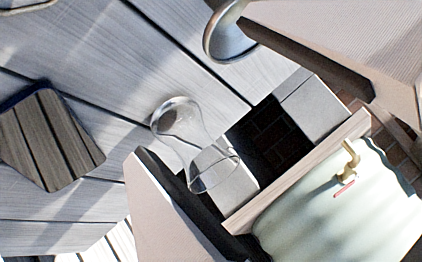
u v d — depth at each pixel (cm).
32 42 22.8
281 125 174.3
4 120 24.8
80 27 24.3
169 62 33.1
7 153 27.7
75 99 30.0
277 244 111.4
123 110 34.6
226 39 17.7
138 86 33.2
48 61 24.9
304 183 105.2
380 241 94.7
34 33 22.4
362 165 105.0
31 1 20.5
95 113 32.5
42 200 38.0
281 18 6.4
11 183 32.6
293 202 106.1
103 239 80.2
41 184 34.0
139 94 34.1
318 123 107.9
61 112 28.1
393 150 152.2
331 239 99.5
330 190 102.0
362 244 95.7
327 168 105.1
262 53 41.0
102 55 27.7
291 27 6.1
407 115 5.3
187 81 37.0
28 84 25.4
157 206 6.1
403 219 97.6
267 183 125.2
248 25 6.9
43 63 24.7
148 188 6.5
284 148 171.6
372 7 5.3
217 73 39.1
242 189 112.7
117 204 49.7
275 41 6.4
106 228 54.0
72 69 26.9
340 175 102.7
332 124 106.1
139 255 5.9
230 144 119.2
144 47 29.7
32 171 31.6
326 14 5.8
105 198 46.3
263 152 175.1
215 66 37.8
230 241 5.6
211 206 152.3
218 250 5.5
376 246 94.4
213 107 44.2
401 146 145.9
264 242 116.4
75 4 22.6
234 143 126.2
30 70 24.5
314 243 101.4
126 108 34.6
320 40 5.6
